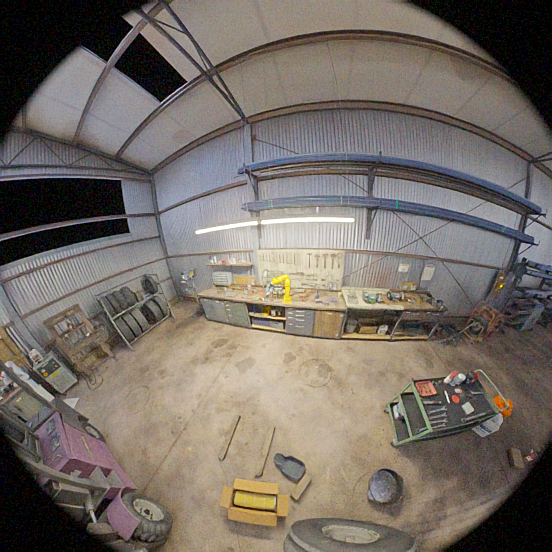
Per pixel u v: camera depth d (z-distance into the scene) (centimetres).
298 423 138.4
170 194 309.8
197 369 219.4
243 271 356.7
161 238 376.1
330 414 144.3
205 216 316.6
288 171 229.4
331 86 107.9
